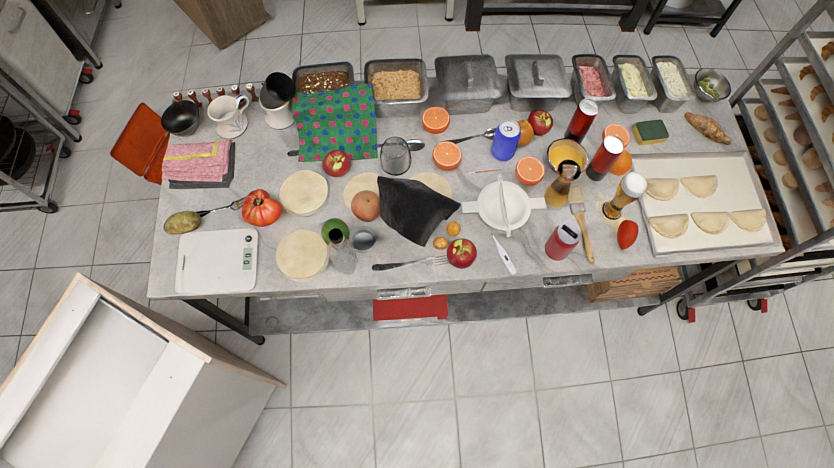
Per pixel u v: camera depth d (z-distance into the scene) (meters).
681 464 1.821
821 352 1.988
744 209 1.278
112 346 1.302
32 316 2.057
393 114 1.366
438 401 1.941
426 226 1.124
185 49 2.675
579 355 2.009
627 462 1.832
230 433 1.586
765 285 1.741
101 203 2.289
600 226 1.260
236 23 2.559
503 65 2.609
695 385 1.947
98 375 1.269
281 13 2.773
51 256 2.175
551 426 1.897
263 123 1.384
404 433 1.892
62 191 2.315
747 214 1.240
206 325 2.056
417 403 1.938
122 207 2.278
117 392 1.252
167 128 1.323
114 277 2.137
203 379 1.230
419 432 1.894
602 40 2.699
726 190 1.301
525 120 1.292
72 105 2.533
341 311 1.863
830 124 1.268
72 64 2.395
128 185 2.325
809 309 2.070
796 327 2.037
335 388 1.960
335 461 1.848
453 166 1.283
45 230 2.229
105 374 1.270
